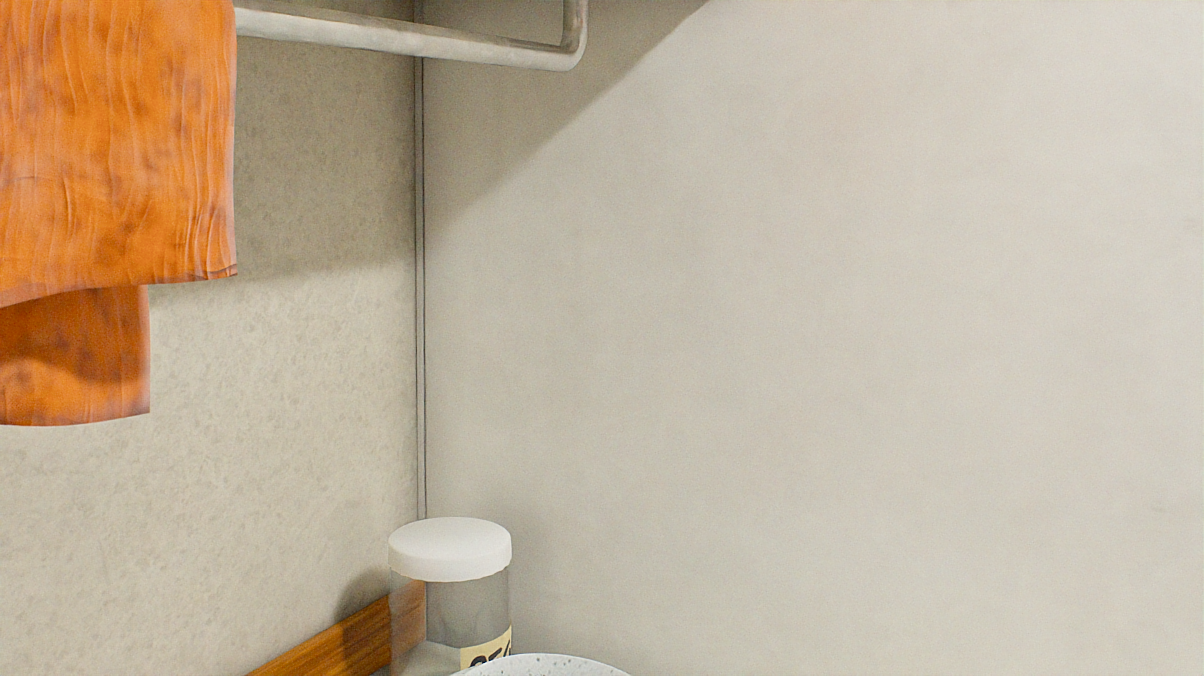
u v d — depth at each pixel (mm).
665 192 776
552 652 873
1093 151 654
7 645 592
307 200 763
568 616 862
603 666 730
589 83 790
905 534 736
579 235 811
